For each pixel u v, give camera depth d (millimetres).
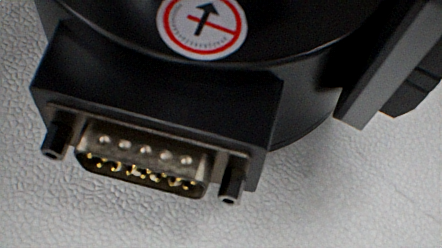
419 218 123
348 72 111
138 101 90
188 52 88
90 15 88
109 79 90
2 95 119
